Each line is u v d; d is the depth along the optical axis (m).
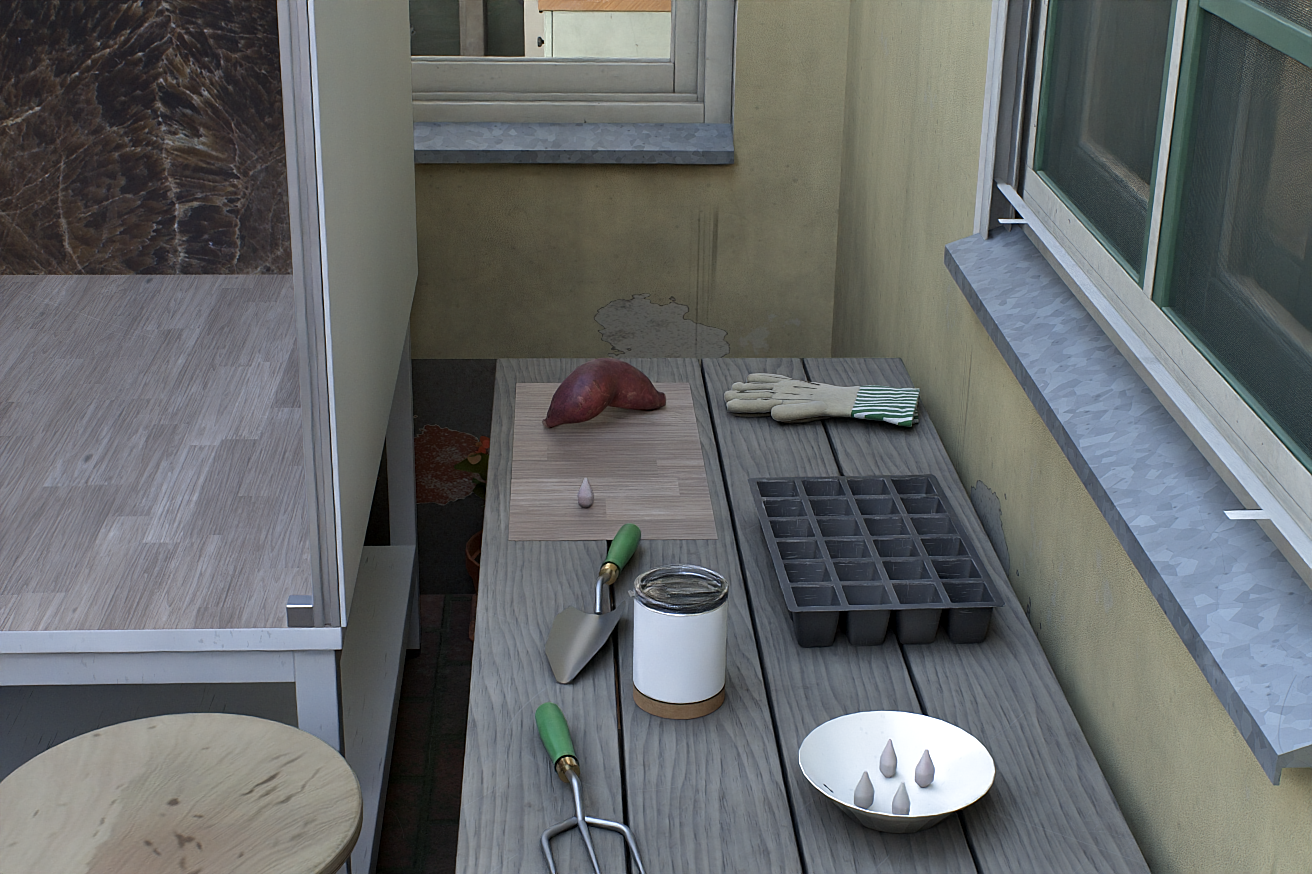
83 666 2.146
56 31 3.138
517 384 2.597
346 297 2.154
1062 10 2.133
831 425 2.481
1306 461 1.431
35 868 1.757
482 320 3.587
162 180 3.243
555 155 3.437
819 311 3.614
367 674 3.032
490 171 3.478
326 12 1.976
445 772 3.205
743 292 3.591
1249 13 1.539
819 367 2.680
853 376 2.649
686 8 3.457
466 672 3.517
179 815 1.840
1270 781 1.404
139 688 2.981
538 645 1.922
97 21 3.136
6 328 3.037
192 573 2.251
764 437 2.439
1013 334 2.078
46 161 3.220
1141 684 1.714
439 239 3.522
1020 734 1.779
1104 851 1.607
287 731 1.985
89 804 1.855
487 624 1.962
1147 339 1.798
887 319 3.021
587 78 3.497
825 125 3.476
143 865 1.764
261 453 2.587
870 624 1.917
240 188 3.256
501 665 1.883
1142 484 1.688
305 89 1.901
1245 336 1.568
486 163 3.472
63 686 2.983
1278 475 1.473
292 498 2.453
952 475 2.336
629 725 1.782
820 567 1.997
